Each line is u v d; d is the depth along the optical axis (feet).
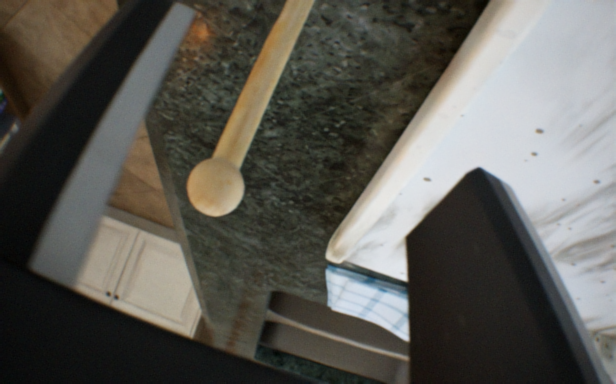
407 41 0.704
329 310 3.266
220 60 0.868
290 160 1.105
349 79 0.817
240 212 1.447
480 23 0.594
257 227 1.510
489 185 0.276
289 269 1.770
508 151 0.800
